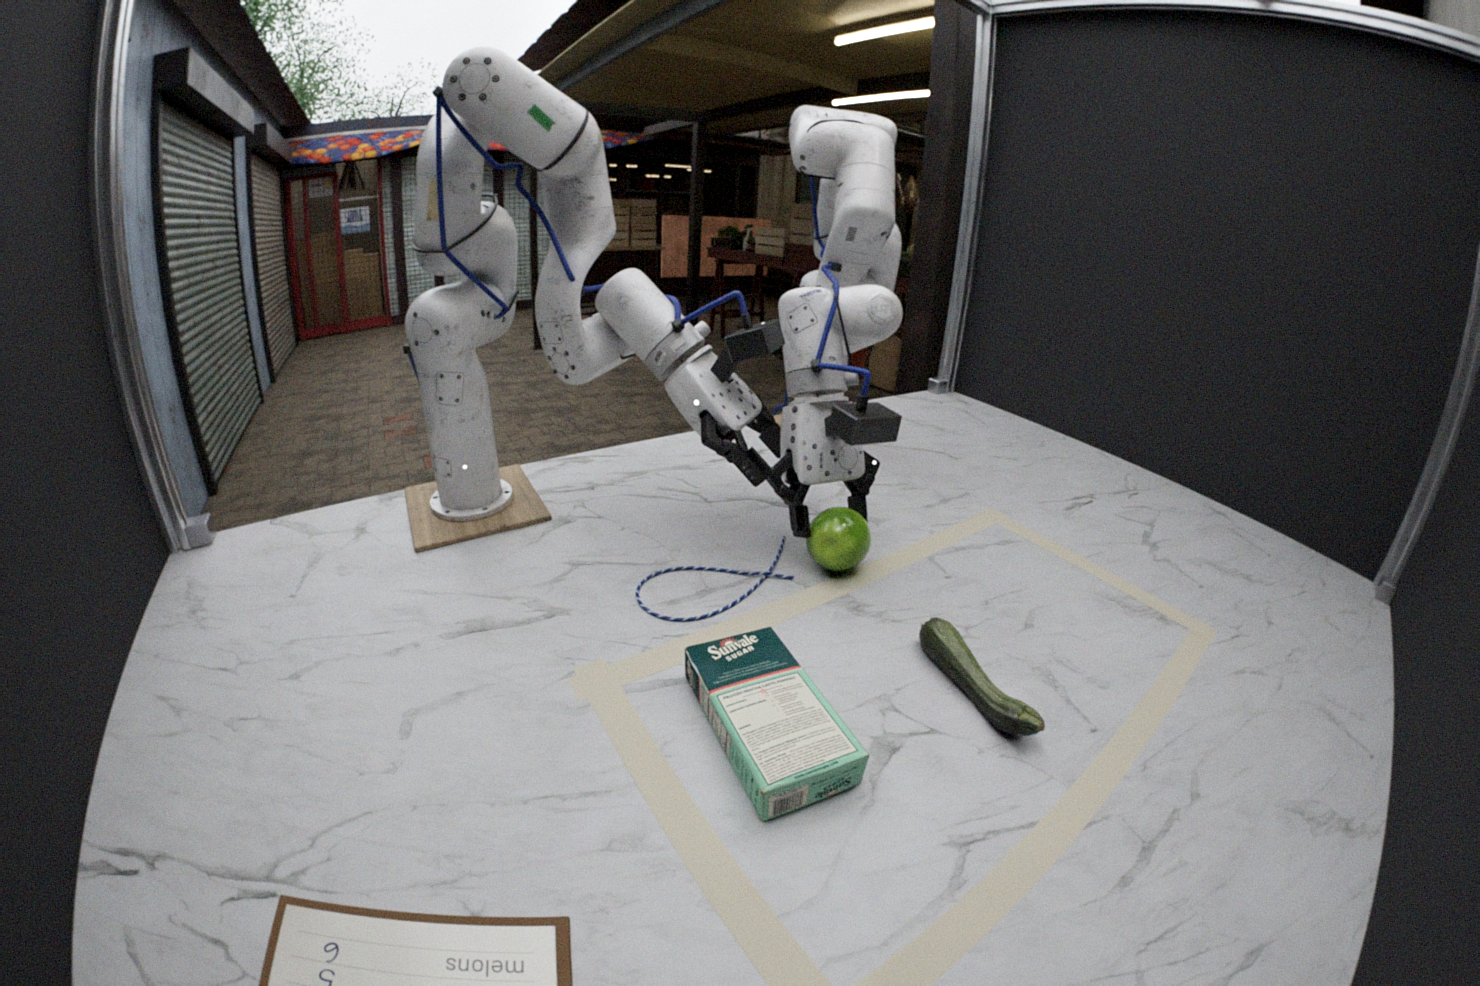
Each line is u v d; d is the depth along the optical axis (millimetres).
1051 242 1152
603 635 569
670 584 658
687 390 646
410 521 719
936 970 274
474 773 397
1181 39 737
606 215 632
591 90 3857
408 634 533
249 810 306
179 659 421
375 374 4144
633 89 3879
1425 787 233
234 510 2089
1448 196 403
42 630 248
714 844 366
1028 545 776
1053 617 624
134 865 213
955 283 1365
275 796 326
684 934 300
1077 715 480
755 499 863
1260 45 608
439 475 721
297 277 5130
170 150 1586
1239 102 696
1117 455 1135
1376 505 652
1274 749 400
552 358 665
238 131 2469
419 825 343
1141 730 454
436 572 636
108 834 221
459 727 437
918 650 572
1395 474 612
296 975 204
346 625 528
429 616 563
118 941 152
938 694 514
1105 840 351
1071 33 928
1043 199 1136
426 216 571
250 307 3391
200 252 2174
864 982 270
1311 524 775
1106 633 594
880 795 410
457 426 689
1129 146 926
